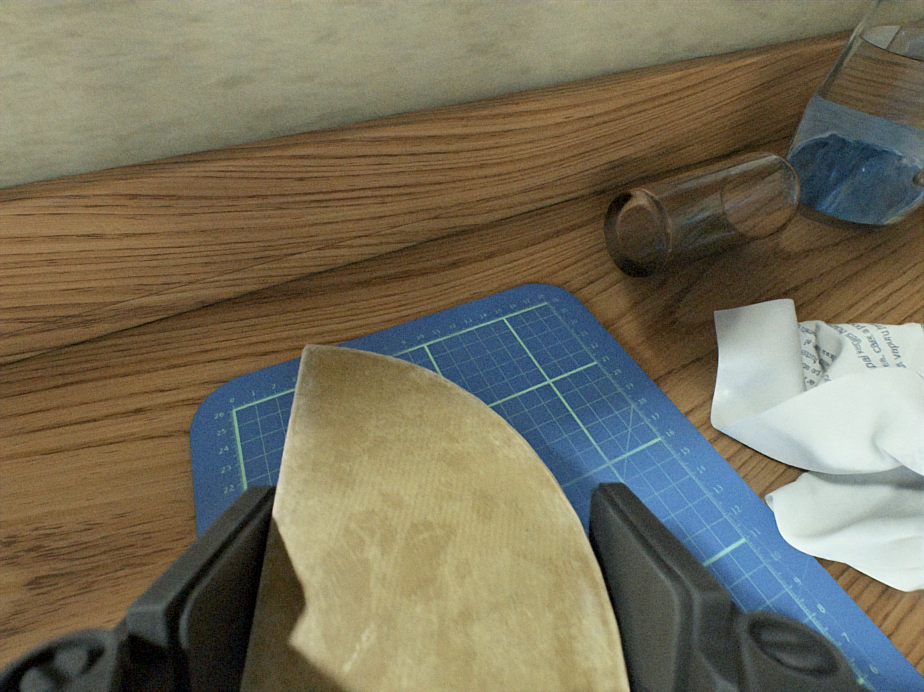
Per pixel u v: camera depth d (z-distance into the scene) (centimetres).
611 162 32.0
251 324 24.2
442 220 28.4
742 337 20.8
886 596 16.1
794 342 20.0
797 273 28.1
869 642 14.9
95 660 5.4
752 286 27.1
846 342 17.2
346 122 24.2
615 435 19.9
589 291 26.5
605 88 27.1
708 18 30.7
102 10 16.9
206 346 23.1
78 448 19.2
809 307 26.0
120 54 18.1
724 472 18.8
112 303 22.2
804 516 17.4
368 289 26.2
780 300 21.0
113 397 20.9
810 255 29.3
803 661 5.3
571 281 27.1
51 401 20.7
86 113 18.9
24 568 16.1
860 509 17.0
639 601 7.5
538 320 24.5
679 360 23.2
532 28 25.3
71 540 16.7
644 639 7.3
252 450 19.0
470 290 26.4
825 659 5.5
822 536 16.2
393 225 26.9
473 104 24.8
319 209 23.8
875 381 14.7
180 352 22.8
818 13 35.4
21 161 19.0
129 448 19.3
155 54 18.6
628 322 24.9
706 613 6.1
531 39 25.8
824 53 34.5
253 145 21.1
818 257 29.2
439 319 24.4
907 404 14.0
